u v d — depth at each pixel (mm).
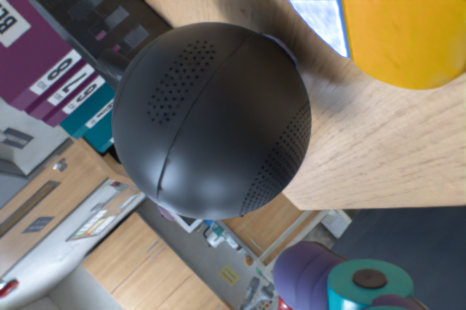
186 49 190
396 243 348
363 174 289
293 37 212
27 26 736
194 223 4544
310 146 336
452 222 295
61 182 2258
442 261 273
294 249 102
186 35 197
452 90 148
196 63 186
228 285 4898
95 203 3236
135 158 197
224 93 182
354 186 327
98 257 4579
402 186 251
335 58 195
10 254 2562
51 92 801
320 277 94
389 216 400
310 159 367
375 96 193
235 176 190
